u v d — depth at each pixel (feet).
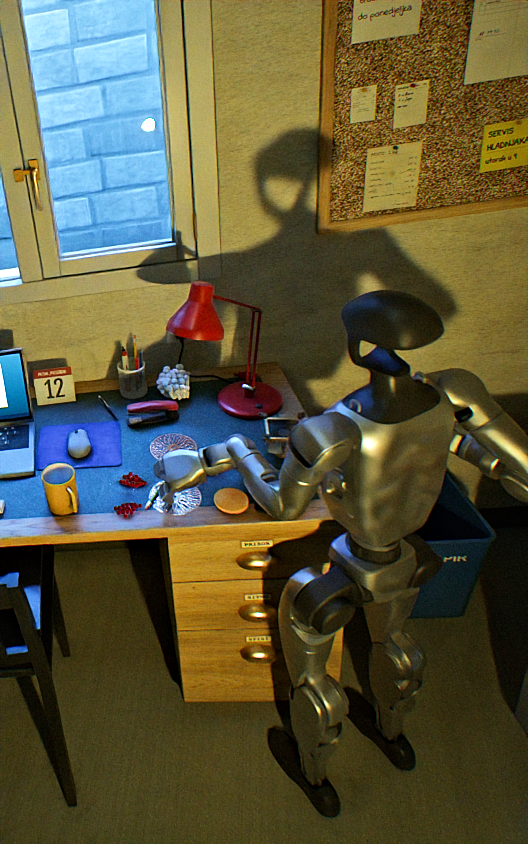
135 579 7.181
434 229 5.513
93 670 6.308
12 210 5.869
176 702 5.874
